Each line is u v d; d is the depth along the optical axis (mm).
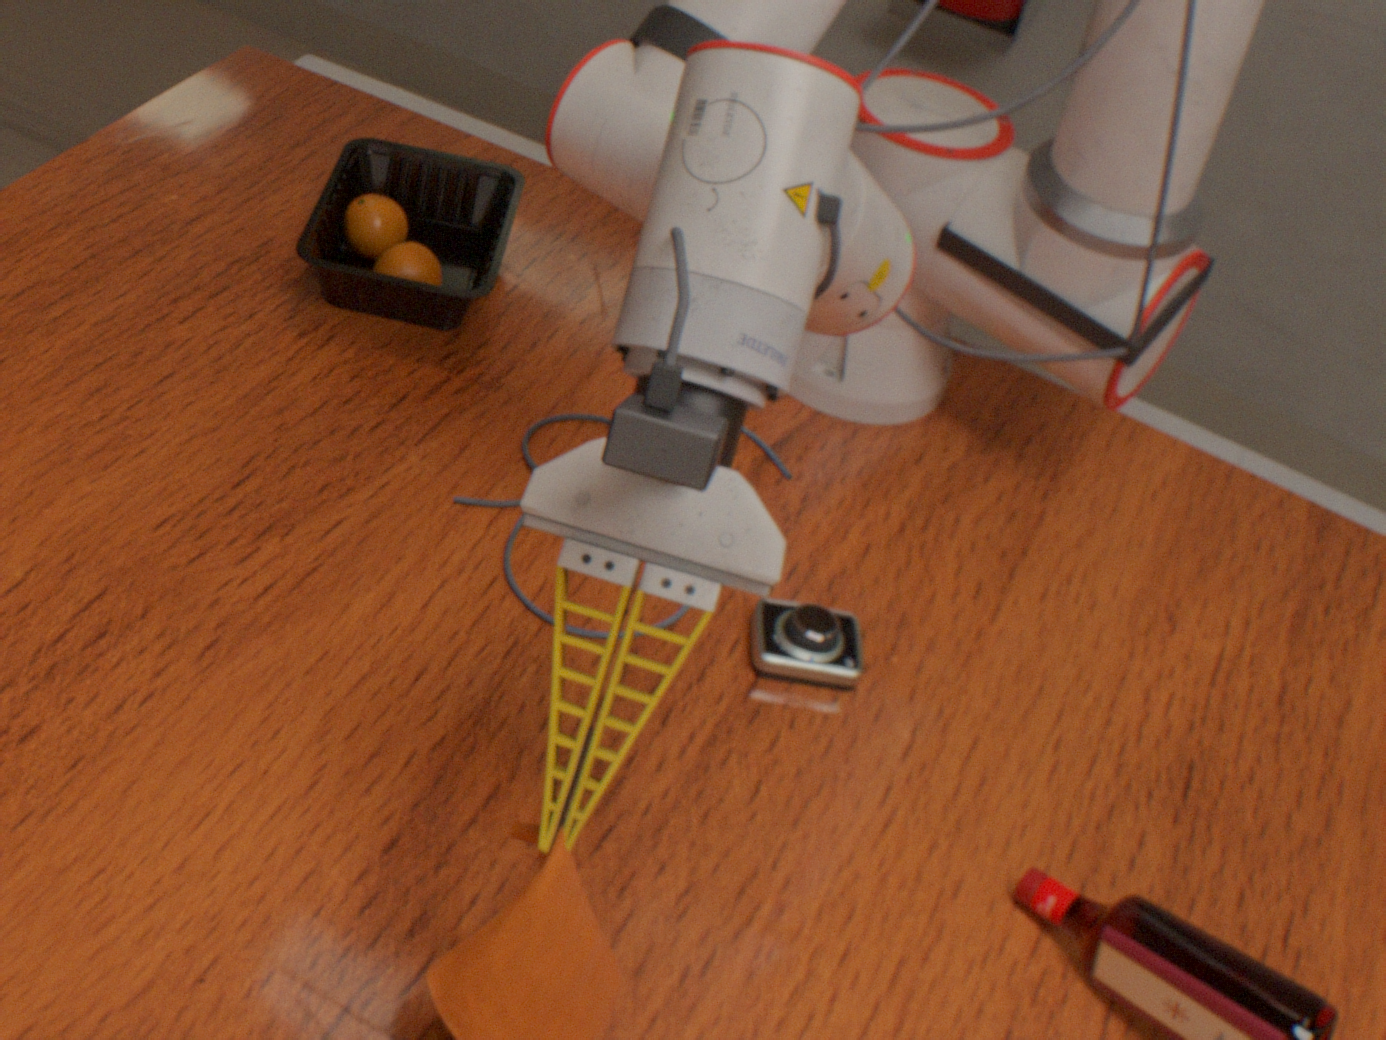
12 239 1255
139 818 833
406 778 851
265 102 1425
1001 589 949
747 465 1045
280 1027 735
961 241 952
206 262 1230
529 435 1066
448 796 841
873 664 905
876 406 1067
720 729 871
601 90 802
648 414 592
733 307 634
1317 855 775
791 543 986
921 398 1068
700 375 642
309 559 982
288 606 952
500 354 1141
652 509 656
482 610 947
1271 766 826
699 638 925
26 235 1260
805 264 641
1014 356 900
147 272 1220
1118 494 1015
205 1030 735
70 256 1237
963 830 808
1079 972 733
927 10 836
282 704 893
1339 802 801
